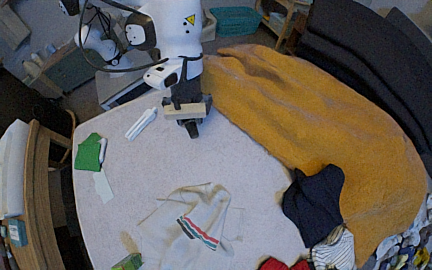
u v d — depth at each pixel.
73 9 0.188
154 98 0.483
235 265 0.308
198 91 0.319
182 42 0.207
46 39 0.680
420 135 0.257
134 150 0.417
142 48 0.229
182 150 0.421
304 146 0.366
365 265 0.246
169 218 0.343
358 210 0.248
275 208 0.366
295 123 0.359
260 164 0.410
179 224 0.343
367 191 0.239
